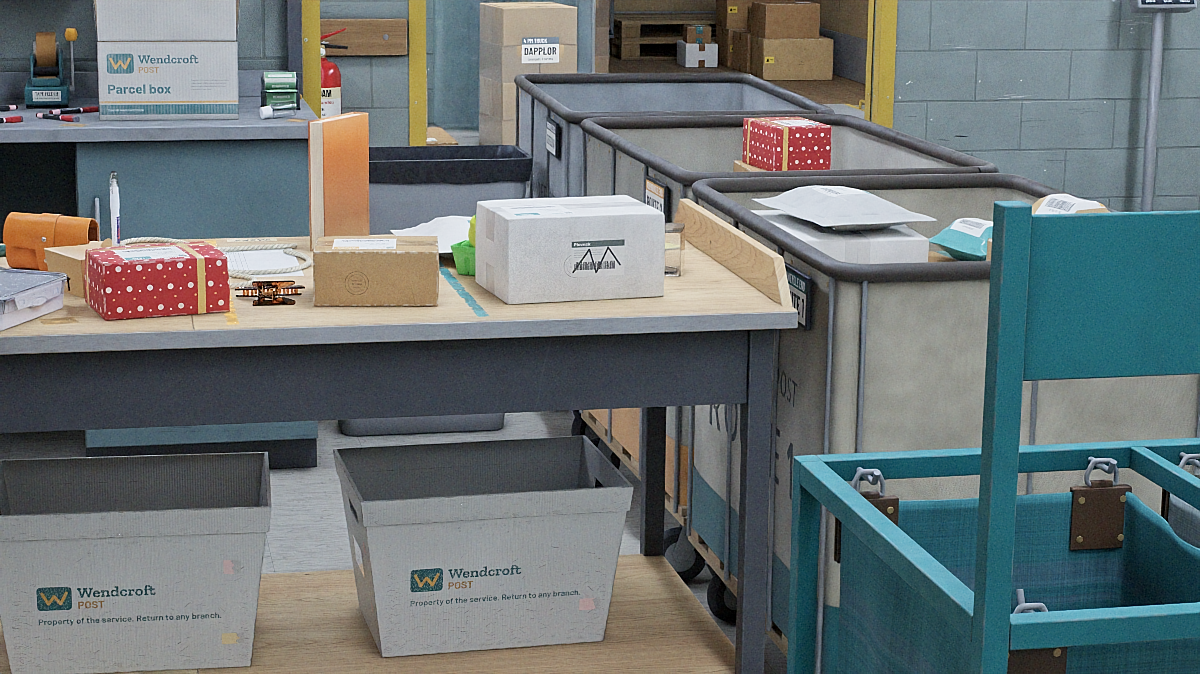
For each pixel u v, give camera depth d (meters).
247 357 3.479
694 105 6.760
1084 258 1.874
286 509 5.476
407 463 4.111
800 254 3.847
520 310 3.582
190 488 4.032
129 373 3.446
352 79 8.473
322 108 8.275
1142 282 1.889
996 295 1.863
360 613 4.081
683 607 4.135
